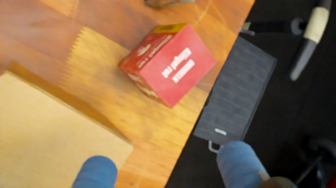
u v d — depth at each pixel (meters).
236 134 1.483
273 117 1.575
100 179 0.108
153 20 0.318
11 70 0.189
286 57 1.542
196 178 1.427
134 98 0.324
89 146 0.205
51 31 0.278
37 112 0.187
